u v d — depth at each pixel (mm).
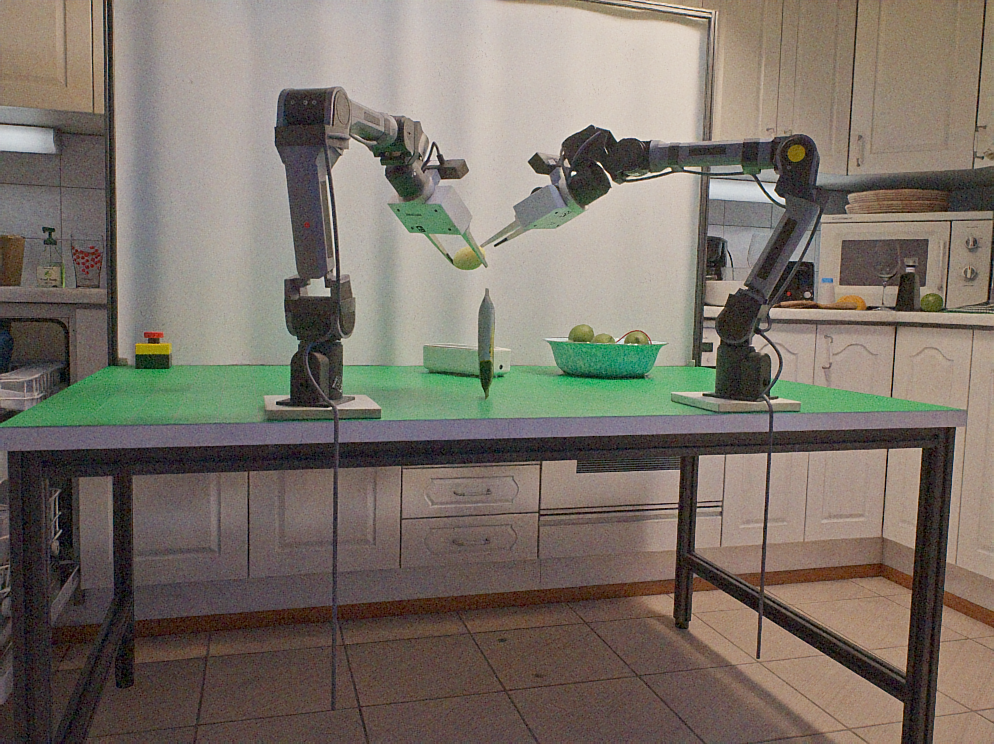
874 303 2863
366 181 2001
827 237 2923
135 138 1848
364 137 1330
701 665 2074
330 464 1129
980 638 2294
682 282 2292
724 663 2090
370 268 2023
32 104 2159
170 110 1848
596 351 1835
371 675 1971
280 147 1107
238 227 1930
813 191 1295
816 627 1785
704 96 2226
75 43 2174
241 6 1887
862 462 2672
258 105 1920
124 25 1821
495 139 2092
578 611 2414
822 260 2936
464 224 1501
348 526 2219
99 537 2047
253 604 2236
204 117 1873
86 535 2038
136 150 1850
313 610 2275
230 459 1097
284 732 1703
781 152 1306
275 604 2253
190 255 1886
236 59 1893
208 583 2198
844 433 1381
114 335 1828
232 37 1885
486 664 2047
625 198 2216
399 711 1803
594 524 2423
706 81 2219
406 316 2045
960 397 2416
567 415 1232
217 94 1881
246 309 1956
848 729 1781
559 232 2148
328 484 2194
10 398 1823
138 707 1789
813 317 2536
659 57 2196
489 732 1726
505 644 2169
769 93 2760
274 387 1497
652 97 2201
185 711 1778
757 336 2521
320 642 2150
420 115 2021
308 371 1118
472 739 1697
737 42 2711
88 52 2184
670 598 2541
